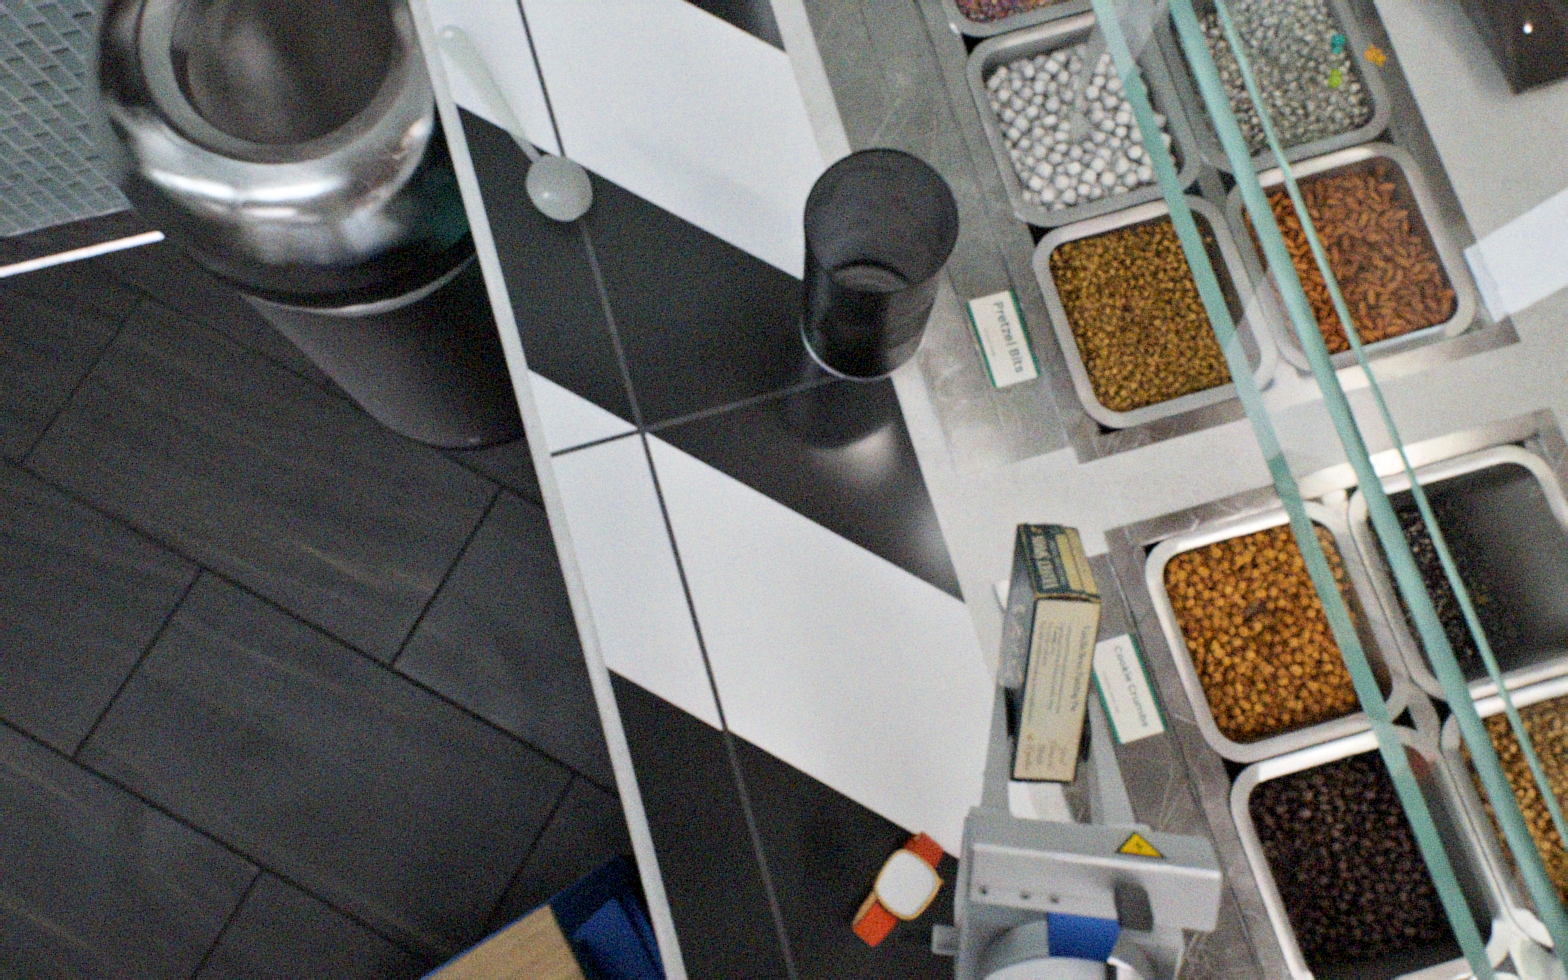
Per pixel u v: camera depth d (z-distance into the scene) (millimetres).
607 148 1063
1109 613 988
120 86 1175
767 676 973
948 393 1023
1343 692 996
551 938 1114
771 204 1055
